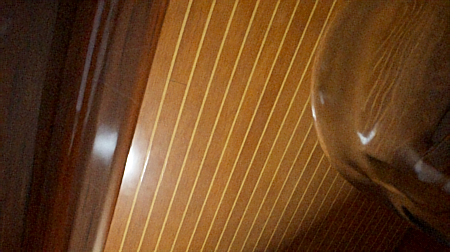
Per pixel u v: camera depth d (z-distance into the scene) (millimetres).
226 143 1225
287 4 1068
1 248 109
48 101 94
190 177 1235
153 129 1093
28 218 107
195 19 983
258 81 1158
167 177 1197
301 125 1321
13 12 80
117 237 1237
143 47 78
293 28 1116
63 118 85
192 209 1309
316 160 1444
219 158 1244
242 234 1484
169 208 1264
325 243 1757
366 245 1917
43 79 90
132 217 1221
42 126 96
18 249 111
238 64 1101
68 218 91
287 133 1313
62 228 92
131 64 78
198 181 1257
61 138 85
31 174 101
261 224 1501
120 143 86
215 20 1007
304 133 1346
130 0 72
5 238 108
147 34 77
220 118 1168
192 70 1052
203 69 1064
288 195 1479
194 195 1280
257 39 1086
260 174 1358
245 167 1312
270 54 1128
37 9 82
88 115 80
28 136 96
